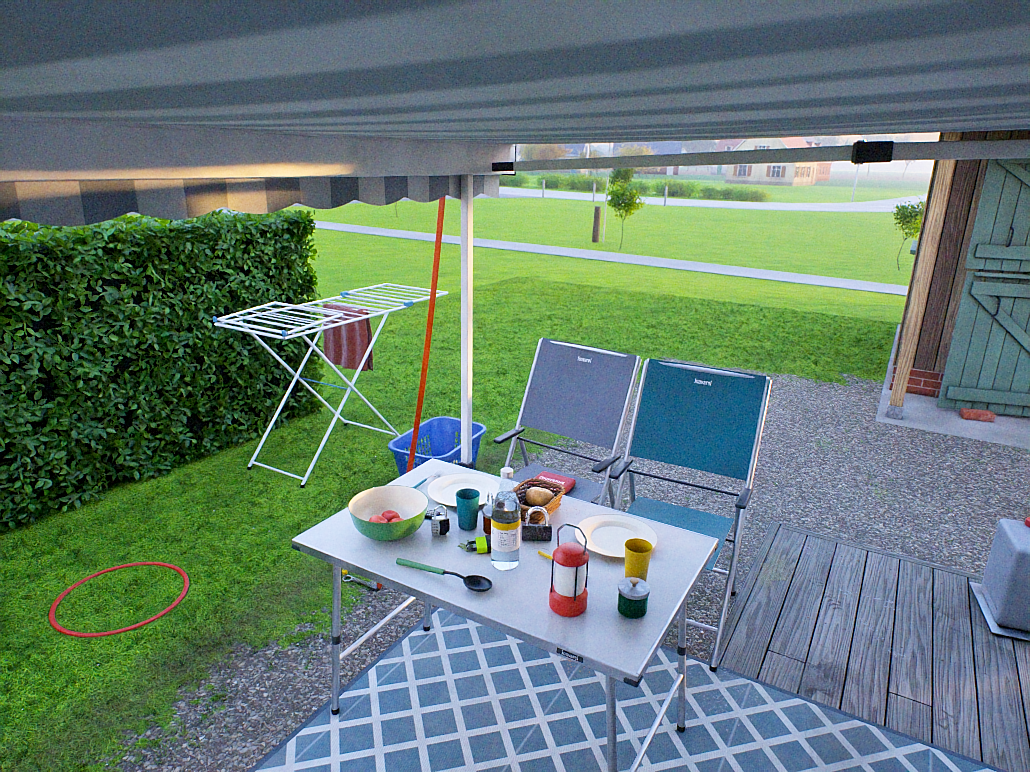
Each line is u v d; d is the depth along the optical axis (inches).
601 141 79.49
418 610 113.90
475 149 91.56
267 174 63.70
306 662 101.63
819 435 192.33
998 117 46.09
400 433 185.72
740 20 12.35
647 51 15.62
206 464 164.36
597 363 118.59
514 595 72.06
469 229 94.42
